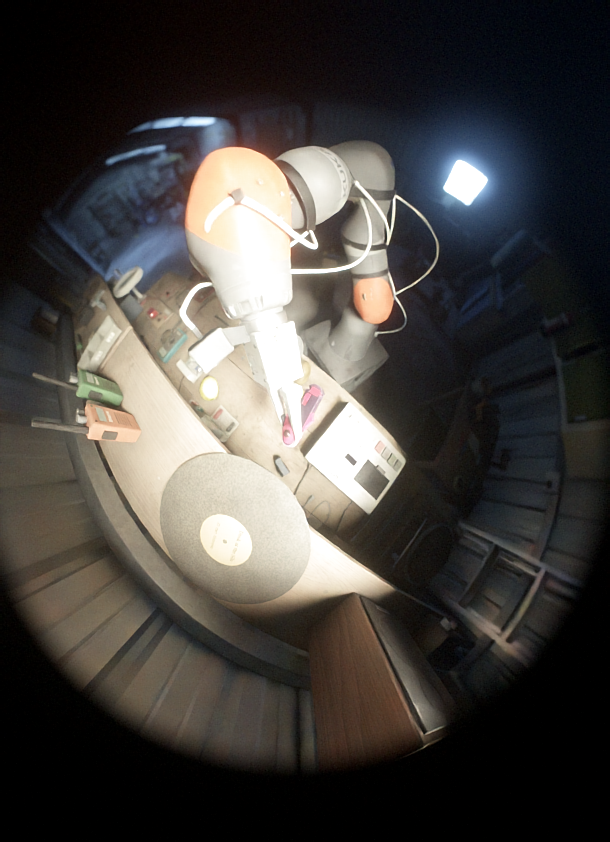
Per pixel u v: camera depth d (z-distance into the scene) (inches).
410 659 3.41
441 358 61.89
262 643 7.66
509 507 18.52
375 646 4.36
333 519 22.51
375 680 2.66
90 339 11.06
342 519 22.50
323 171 3.10
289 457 23.40
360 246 11.25
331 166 2.87
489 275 38.70
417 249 69.60
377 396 59.26
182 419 10.32
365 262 13.02
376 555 19.99
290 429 13.06
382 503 22.72
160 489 9.80
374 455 20.11
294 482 23.06
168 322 25.98
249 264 4.76
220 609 10.37
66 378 8.73
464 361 62.32
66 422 7.88
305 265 66.78
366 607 7.38
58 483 5.76
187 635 6.15
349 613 7.56
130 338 11.18
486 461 26.97
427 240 68.27
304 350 39.70
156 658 3.26
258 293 5.76
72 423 7.94
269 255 4.75
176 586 7.84
